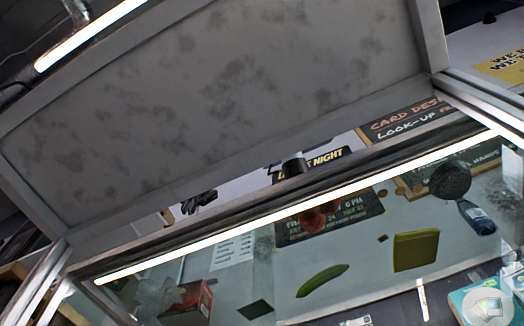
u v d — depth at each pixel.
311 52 0.512
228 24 0.487
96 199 0.668
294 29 0.493
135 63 0.517
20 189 0.619
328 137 0.556
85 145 0.598
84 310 0.883
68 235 0.678
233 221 0.688
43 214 0.655
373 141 1.526
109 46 0.466
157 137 0.592
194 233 0.708
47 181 0.642
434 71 0.492
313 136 0.554
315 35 0.498
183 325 0.941
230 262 1.281
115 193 0.660
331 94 0.551
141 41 0.464
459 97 0.444
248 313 0.909
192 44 0.503
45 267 0.607
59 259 0.649
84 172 0.631
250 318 0.922
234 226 0.706
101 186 0.650
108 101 0.551
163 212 1.624
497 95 0.371
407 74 0.532
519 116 0.315
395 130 1.517
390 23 0.487
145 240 0.711
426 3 0.436
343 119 0.537
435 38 0.464
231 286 1.166
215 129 0.585
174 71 0.526
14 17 3.021
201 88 0.543
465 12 2.614
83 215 0.692
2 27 2.981
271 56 0.515
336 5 0.473
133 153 0.609
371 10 0.476
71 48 2.165
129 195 0.664
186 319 0.923
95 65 0.480
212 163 0.624
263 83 0.540
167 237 0.714
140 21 0.448
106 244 1.584
